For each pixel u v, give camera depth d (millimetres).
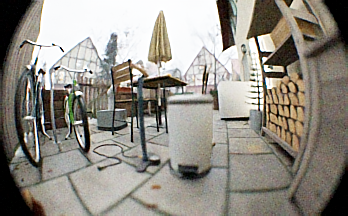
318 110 127
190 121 489
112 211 218
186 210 271
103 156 636
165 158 706
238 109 1922
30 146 297
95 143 854
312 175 92
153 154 740
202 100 492
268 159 495
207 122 509
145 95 2957
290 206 115
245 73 3730
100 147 781
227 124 1673
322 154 83
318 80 119
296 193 127
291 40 323
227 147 817
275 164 417
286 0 247
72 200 176
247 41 2355
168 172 537
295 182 160
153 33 1600
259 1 379
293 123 395
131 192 353
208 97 511
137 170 522
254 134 1028
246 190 315
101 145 814
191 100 485
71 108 621
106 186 349
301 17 167
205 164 516
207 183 423
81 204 184
